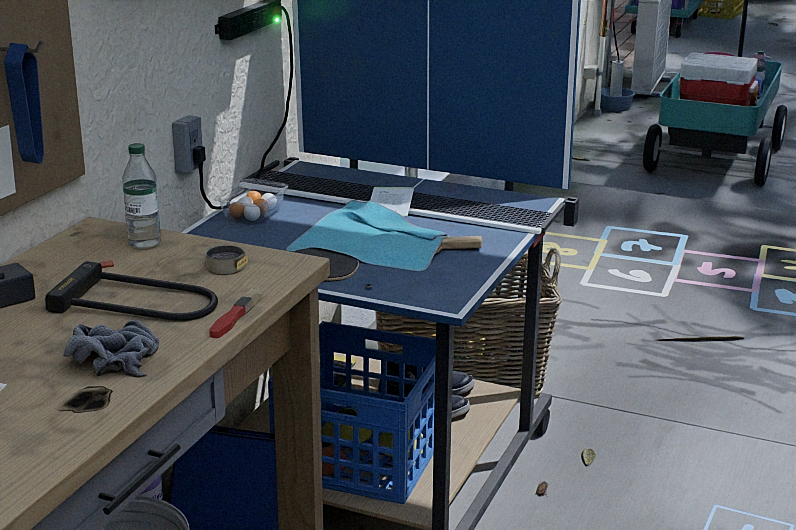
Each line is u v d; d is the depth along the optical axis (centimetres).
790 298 433.1
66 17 234.2
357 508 277.2
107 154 257.3
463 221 289.6
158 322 208.1
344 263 264.9
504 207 298.6
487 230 285.8
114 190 261.8
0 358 195.8
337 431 277.0
